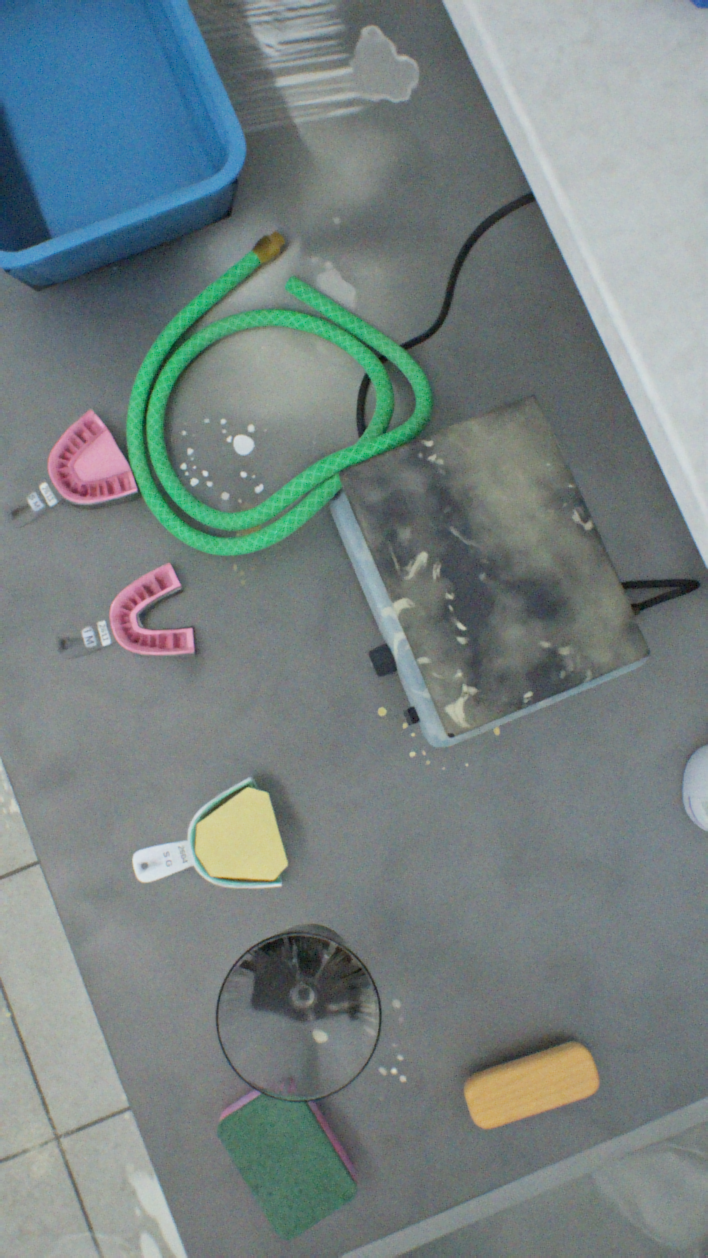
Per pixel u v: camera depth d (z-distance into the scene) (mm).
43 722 815
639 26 345
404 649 747
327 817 805
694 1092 779
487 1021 786
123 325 855
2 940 1648
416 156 873
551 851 801
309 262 862
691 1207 980
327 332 838
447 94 880
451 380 849
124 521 835
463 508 733
